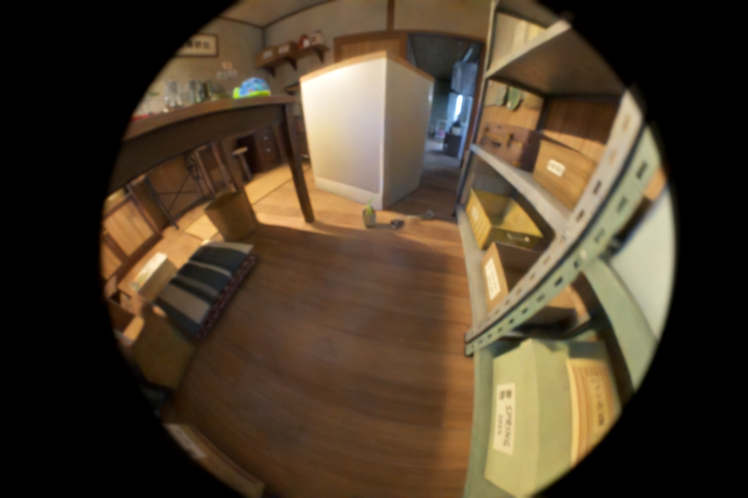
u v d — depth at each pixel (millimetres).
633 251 80
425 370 440
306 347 472
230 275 545
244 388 327
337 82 690
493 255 538
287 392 355
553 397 159
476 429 244
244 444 199
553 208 221
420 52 2477
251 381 351
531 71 319
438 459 238
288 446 236
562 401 147
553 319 393
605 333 227
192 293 415
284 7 687
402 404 364
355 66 585
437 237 927
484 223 676
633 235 81
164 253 699
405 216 1074
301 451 234
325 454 240
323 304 600
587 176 163
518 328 433
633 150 61
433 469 217
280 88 1692
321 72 683
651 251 56
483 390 311
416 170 1286
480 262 656
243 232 835
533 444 114
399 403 366
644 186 54
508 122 953
